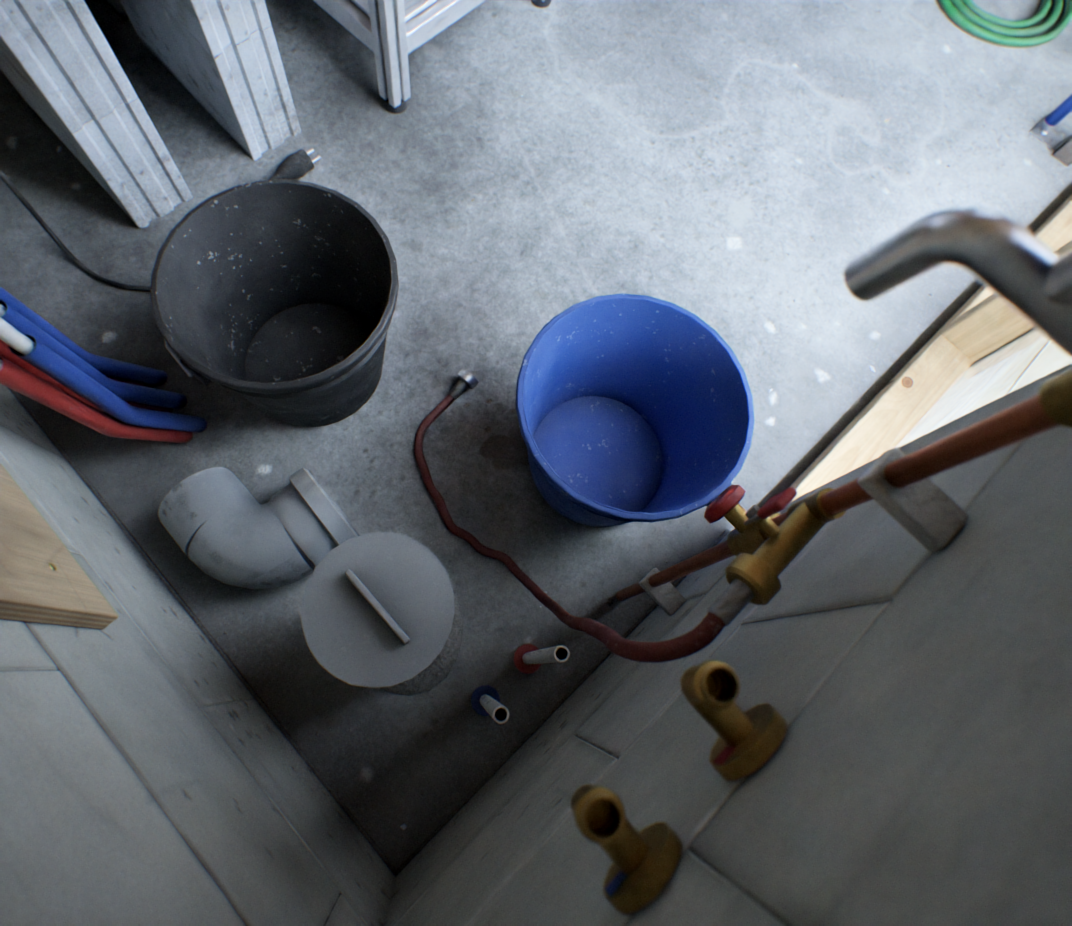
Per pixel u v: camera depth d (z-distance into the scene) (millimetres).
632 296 837
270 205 863
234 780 610
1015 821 184
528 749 817
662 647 418
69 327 998
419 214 1119
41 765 389
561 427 1024
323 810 764
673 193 1185
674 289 1124
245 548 812
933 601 320
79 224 1051
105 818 404
